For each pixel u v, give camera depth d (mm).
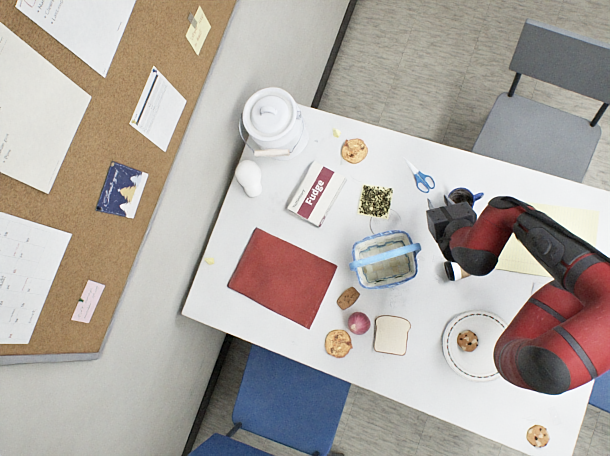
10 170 1058
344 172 1922
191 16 1471
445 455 2383
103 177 1335
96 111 1238
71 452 1613
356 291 1830
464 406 1715
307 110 1990
